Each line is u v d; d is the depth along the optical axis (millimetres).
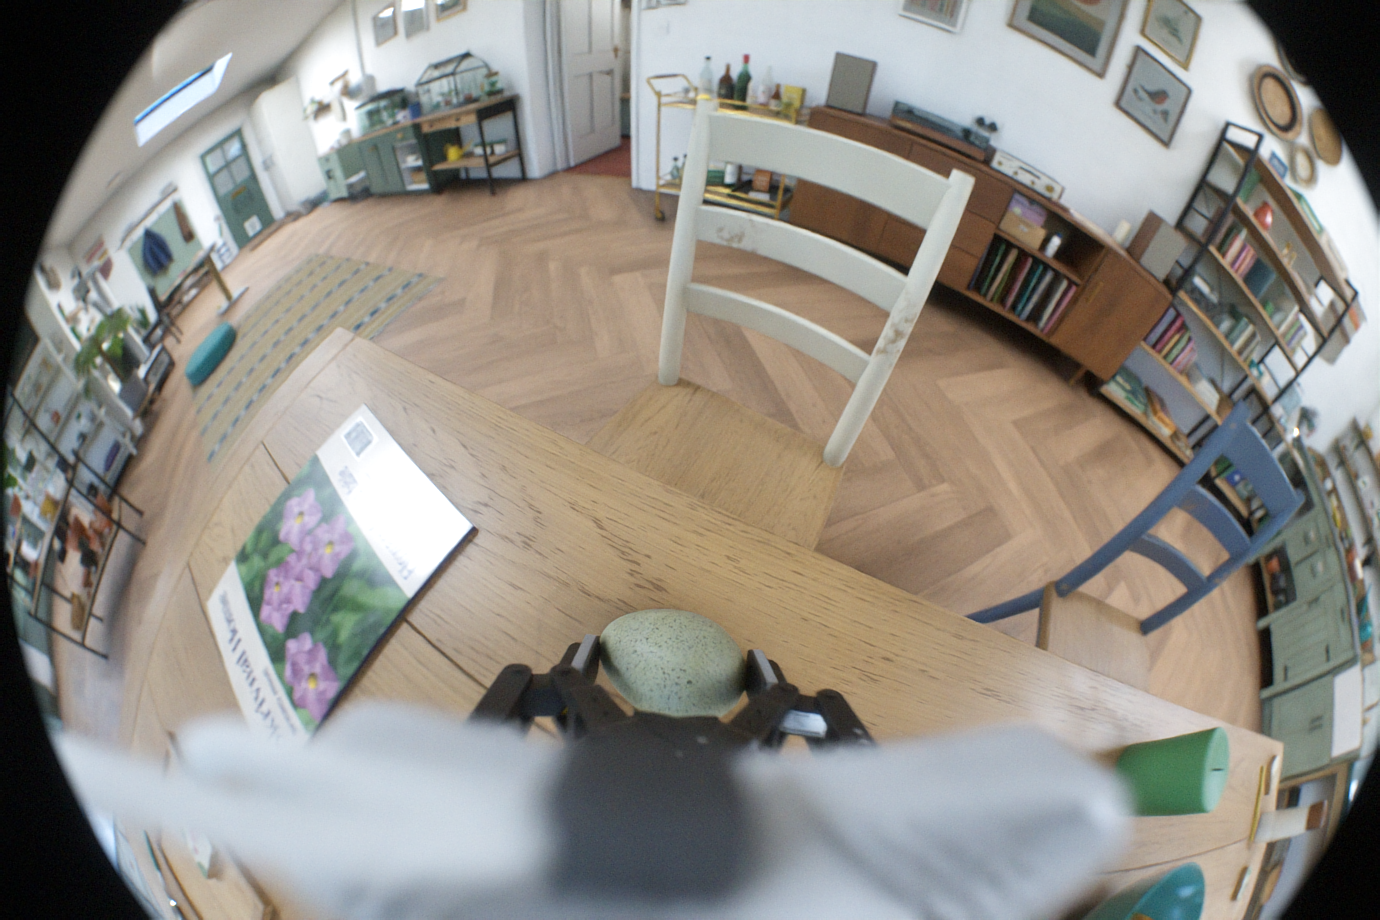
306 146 2399
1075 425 1493
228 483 235
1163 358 1236
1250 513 1156
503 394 1278
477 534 251
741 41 1317
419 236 1985
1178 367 1187
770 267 1815
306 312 1563
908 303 438
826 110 1227
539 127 2155
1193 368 1195
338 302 1594
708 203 2221
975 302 1931
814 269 499
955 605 1013
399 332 1444
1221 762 81
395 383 317
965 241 1409
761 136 395
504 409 308
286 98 1542
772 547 265
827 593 251
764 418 706
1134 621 533
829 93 1218
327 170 2372
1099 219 1185
